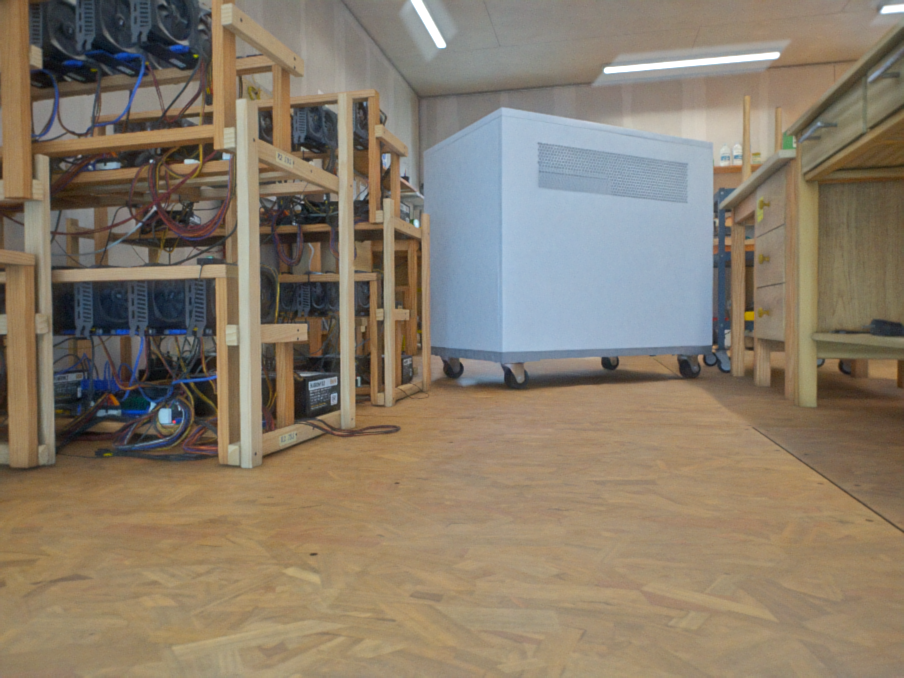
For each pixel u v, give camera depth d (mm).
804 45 5465
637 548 676
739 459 1096
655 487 918
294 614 529
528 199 2146
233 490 915
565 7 4774
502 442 1259
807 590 569
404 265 5362
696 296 2501
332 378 1452
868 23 5062
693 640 482
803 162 1704
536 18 4946
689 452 1156
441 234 2505
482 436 1324
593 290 2275
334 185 1389
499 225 2118
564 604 544
